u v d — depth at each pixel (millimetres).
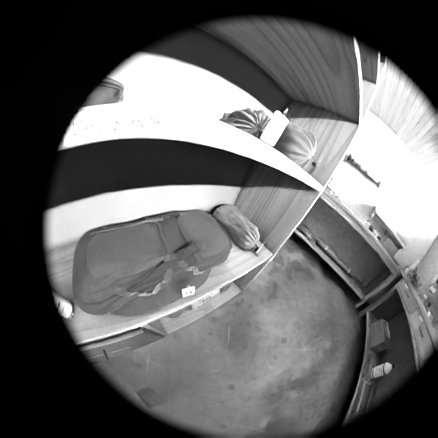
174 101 155
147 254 223
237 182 608
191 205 499
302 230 1727
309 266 1516
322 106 292
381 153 991
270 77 223
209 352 419
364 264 1519
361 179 1358
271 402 195
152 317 178
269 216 587
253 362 453
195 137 63
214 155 409
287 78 200
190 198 471
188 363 304
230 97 247
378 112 624
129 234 215
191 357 344
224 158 451
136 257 196
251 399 208
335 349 629
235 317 678
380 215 1151
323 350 615
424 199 587
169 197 389
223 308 694
